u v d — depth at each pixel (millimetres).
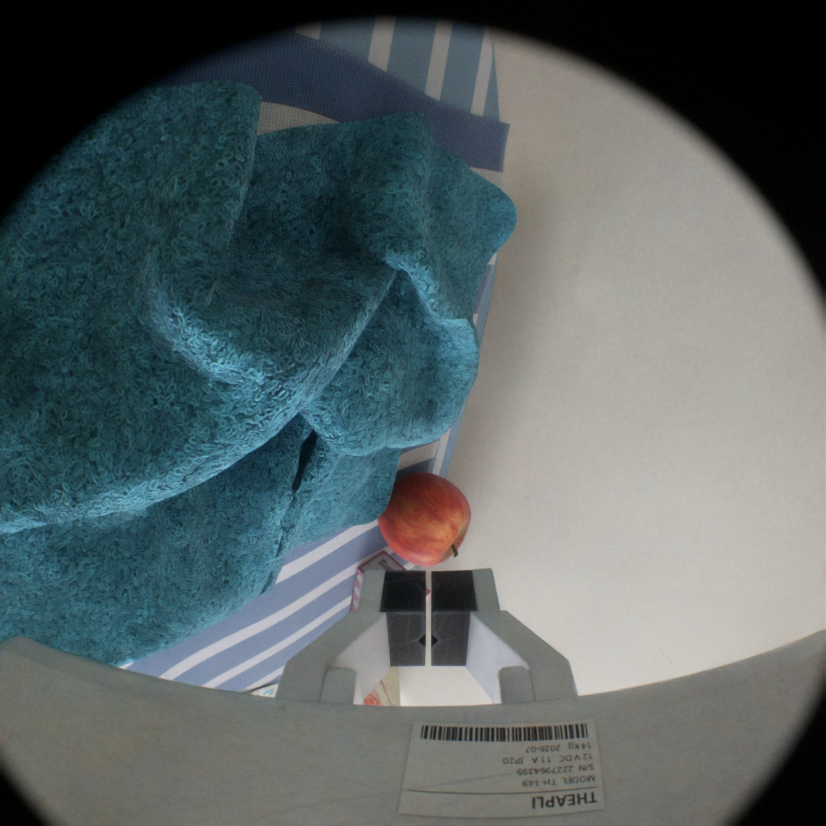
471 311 247
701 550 257
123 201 83
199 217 83
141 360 108
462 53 116
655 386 241
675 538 272
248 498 174
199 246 86
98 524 144
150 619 169
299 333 117
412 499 290
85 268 90
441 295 157
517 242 264
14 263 71
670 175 157
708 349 200
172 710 55
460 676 589
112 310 101
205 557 173
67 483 103
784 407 172
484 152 174
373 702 458
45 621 136
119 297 99
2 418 80
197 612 173
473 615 87
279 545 214
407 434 202
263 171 111
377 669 92
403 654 96
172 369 112
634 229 198
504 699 65
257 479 173
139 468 114
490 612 87
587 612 368
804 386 154
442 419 219
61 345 97
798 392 159
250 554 190
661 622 307
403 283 175
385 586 97
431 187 166
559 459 327
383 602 92
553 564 377
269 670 358
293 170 119
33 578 126
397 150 122
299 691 69
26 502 95
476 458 393
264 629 309
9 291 75
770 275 142
